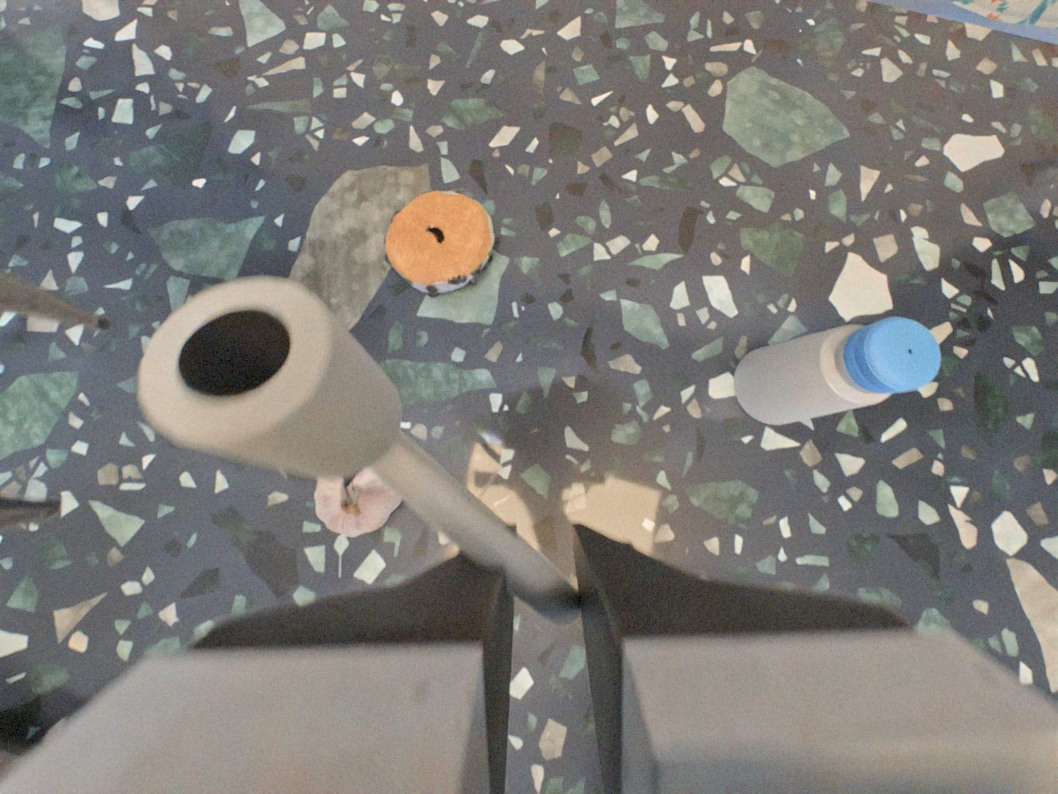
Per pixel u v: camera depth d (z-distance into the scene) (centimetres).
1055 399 29.1
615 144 32.0
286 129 32.1
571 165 31.7
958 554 27.4
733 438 28.6
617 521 27.7
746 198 31.3
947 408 28.9
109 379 29.0
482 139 32.0
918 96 32.8
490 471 28.1
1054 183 31.7
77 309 7.6
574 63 33.1
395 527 27.5
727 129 32.2
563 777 25.3
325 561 27.2
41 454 28.2
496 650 5.2
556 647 26.5
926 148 32.1
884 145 32.1
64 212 30.9
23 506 7.4
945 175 31.7
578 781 25.3
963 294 30.3
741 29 33.7
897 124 32.4
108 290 30.0
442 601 5.4
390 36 33.4
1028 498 28.0
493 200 31.2
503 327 29.7
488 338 29.6
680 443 28.5
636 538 27.5
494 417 28.7
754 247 30.7
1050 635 26.7
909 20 33.9
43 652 26.3
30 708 25.8
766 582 27.1
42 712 25.7
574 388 29.0
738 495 28.0
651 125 32.3
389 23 33.6
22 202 31.0
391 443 6.3
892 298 30.2
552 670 26.2
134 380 29.0
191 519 27.6
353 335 29.6
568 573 27.1
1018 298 30.2
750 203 31.3
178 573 27.0
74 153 31.7
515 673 26.2
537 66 33.0
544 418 28.7
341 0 33.9
